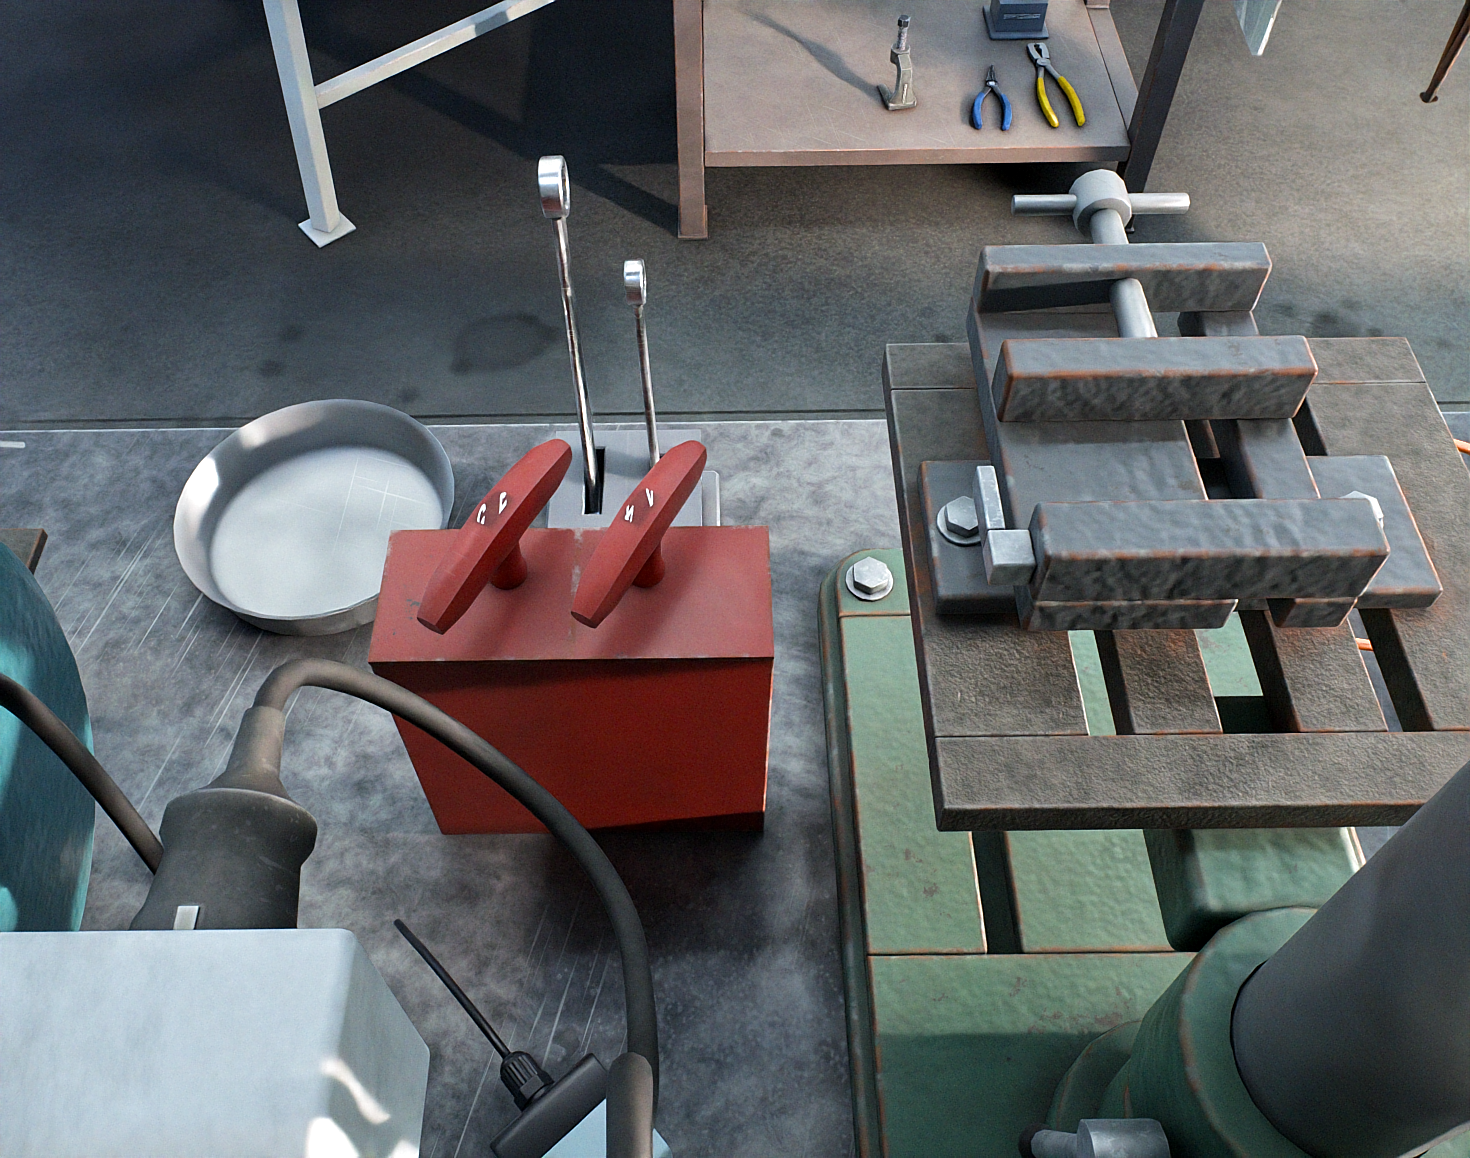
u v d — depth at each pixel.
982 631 0.443
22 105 2.391
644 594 0.515
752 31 2.208
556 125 2.337
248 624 0.701
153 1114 0.226
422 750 0.557
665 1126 0.547
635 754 0.561
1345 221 2.157
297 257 2.131
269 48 2.493
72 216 2.200
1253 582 0.406
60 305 2.069
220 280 2.100
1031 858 0.582
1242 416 0.457
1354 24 2.502
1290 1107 0.348
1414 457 0.488
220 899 0.276
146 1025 0.235
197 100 2.394
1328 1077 0.326
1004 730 0.421
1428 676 0.431
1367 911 0.297
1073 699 0.427
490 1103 0.554
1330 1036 0.318
